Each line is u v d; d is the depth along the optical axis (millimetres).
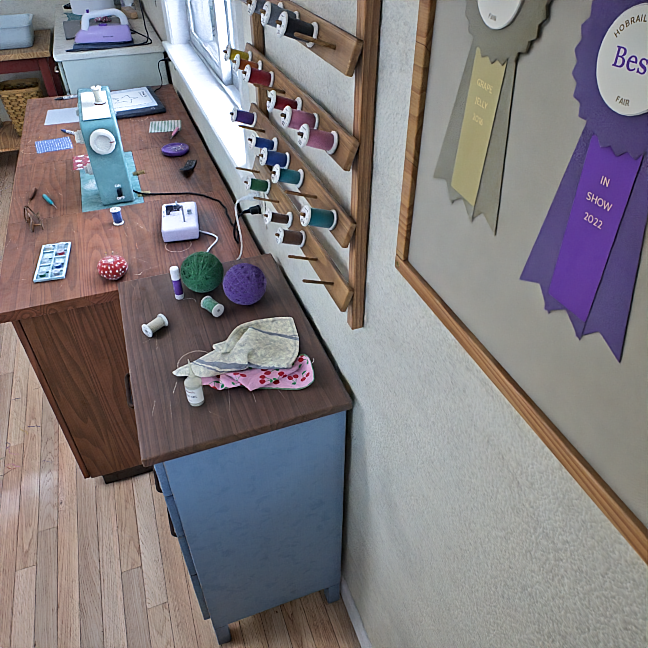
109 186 1689
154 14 2956
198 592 1284
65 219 1657
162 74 2828
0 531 1697
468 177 503
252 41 1076
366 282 842
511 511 586
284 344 1103
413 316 709
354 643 1444
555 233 413
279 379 1043
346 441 1163
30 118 2342
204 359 1081
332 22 745
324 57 683
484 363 539
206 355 1092
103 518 1729
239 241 1552
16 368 2255
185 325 1172
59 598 1539
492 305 516
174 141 2132
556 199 404
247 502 1102
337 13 723
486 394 581
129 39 2743
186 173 1905
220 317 1192
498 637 683
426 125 556
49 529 1700
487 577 675
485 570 676
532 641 605
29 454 1921
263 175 1181
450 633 837
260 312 1205
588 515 467
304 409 987
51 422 2032
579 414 435
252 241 1552
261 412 982
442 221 568
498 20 411
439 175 551
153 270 1442
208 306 1185
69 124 2283
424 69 528
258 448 1012
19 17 3475
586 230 382
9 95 3460
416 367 736
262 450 1020
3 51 3227
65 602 1530
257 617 1496
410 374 761
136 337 1142
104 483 1828
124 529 1699
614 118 337
